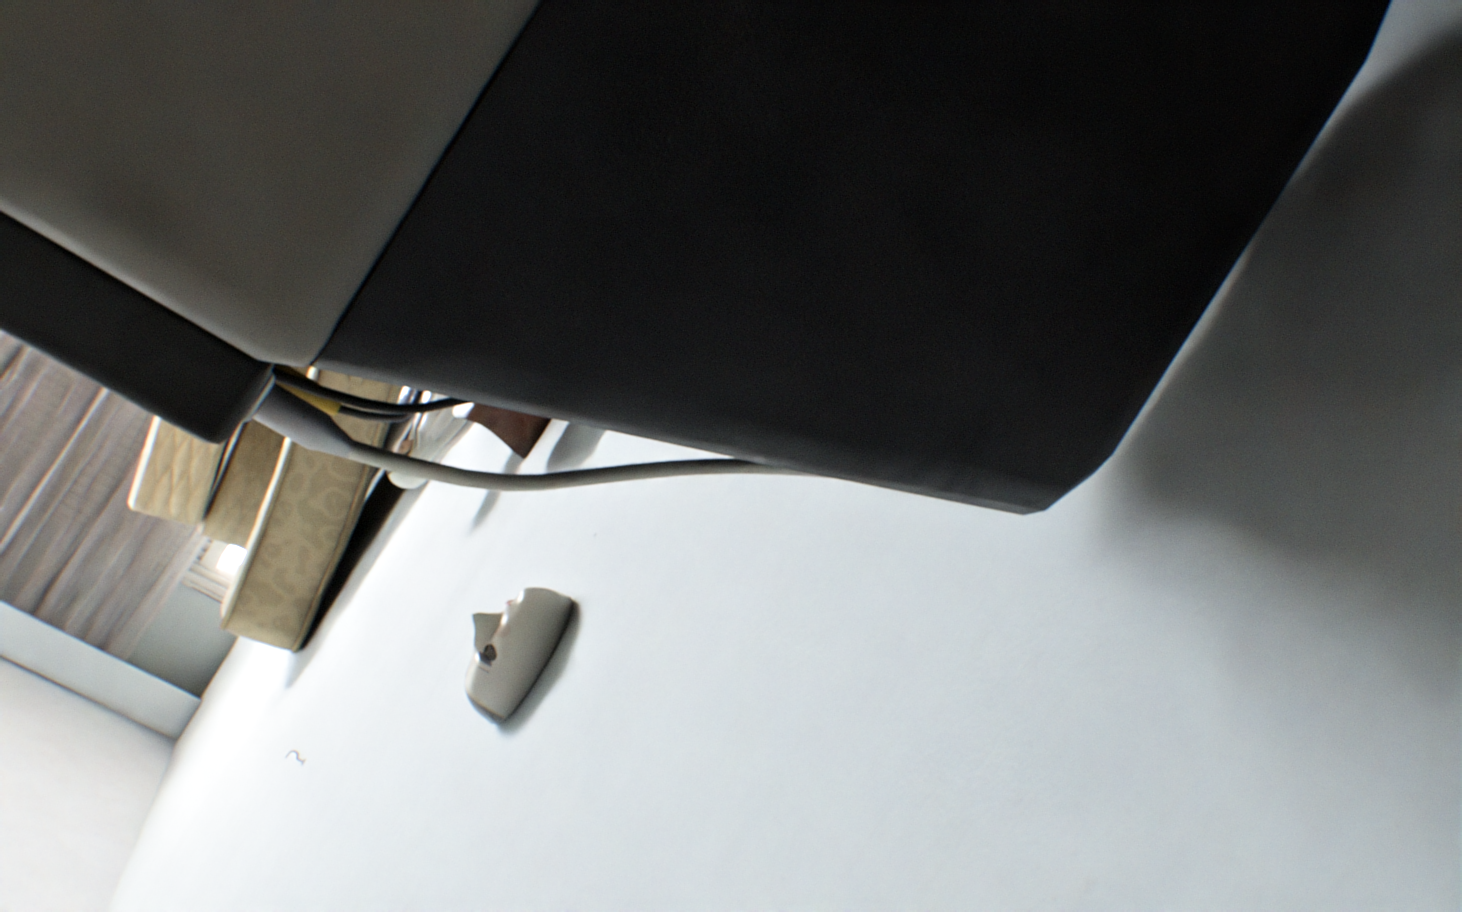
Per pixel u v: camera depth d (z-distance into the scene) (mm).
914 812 504
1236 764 379
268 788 2038
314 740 1900
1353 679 359
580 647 1006
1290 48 378
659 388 306
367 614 2143
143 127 247
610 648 940
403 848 1135
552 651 1061
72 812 3702
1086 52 331
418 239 270
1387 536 376
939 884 467
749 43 290
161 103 247
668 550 948
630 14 276
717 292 305
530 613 1065
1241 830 364
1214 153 377
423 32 258
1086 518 512
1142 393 413
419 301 274
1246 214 399
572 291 289
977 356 351
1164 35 345
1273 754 369
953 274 334
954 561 583
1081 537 508
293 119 254
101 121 245
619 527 1097
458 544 1747
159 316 336
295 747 2027
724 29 286
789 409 324
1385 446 396
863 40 302
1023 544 541
